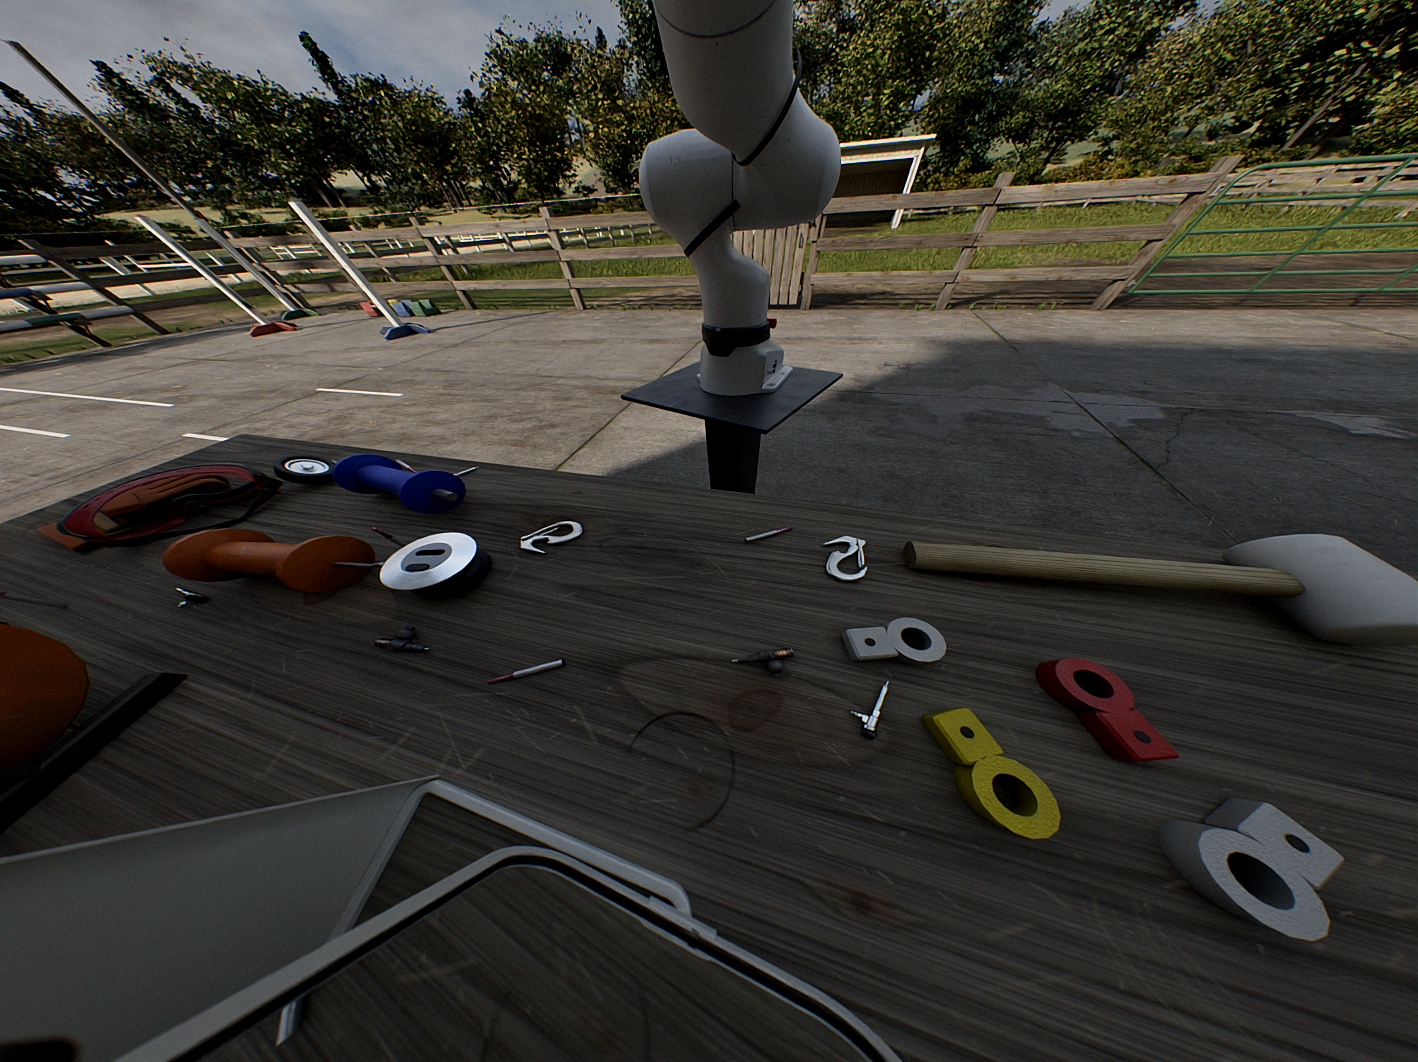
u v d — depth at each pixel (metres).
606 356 3.358
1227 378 2.319
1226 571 0.265
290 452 0.558
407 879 0.183
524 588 0.326
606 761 0.218
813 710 0.235
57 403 3.059
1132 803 0.192
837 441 1.933
